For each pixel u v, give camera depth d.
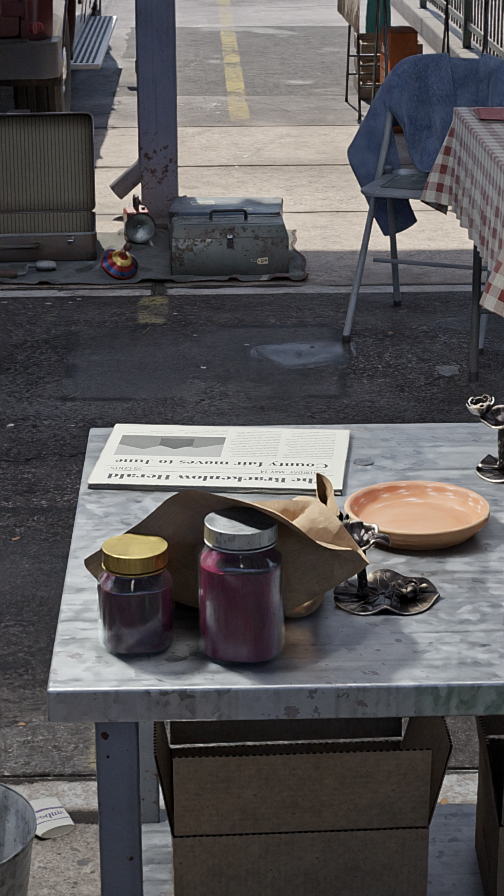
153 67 6.949
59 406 5.022
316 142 8.828
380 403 5.032
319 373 5.297
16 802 2.537
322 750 2.386
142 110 7.001
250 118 9.495
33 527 4.191
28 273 6.410
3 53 7.914
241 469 2.225
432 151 5.736
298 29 13.130
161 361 5.415
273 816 2.163
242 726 2.374
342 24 13.410
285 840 2.179
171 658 1.759
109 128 9.232
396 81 5.709
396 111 5.702
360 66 9.450
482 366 5.355
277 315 5.890
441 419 4.902
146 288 6.225
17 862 2.405
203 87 10.519
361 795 2.158
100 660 1.756
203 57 11.735
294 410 4.980
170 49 6.929
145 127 7.022
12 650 3.587
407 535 1.984
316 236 6.948
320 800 2.158
